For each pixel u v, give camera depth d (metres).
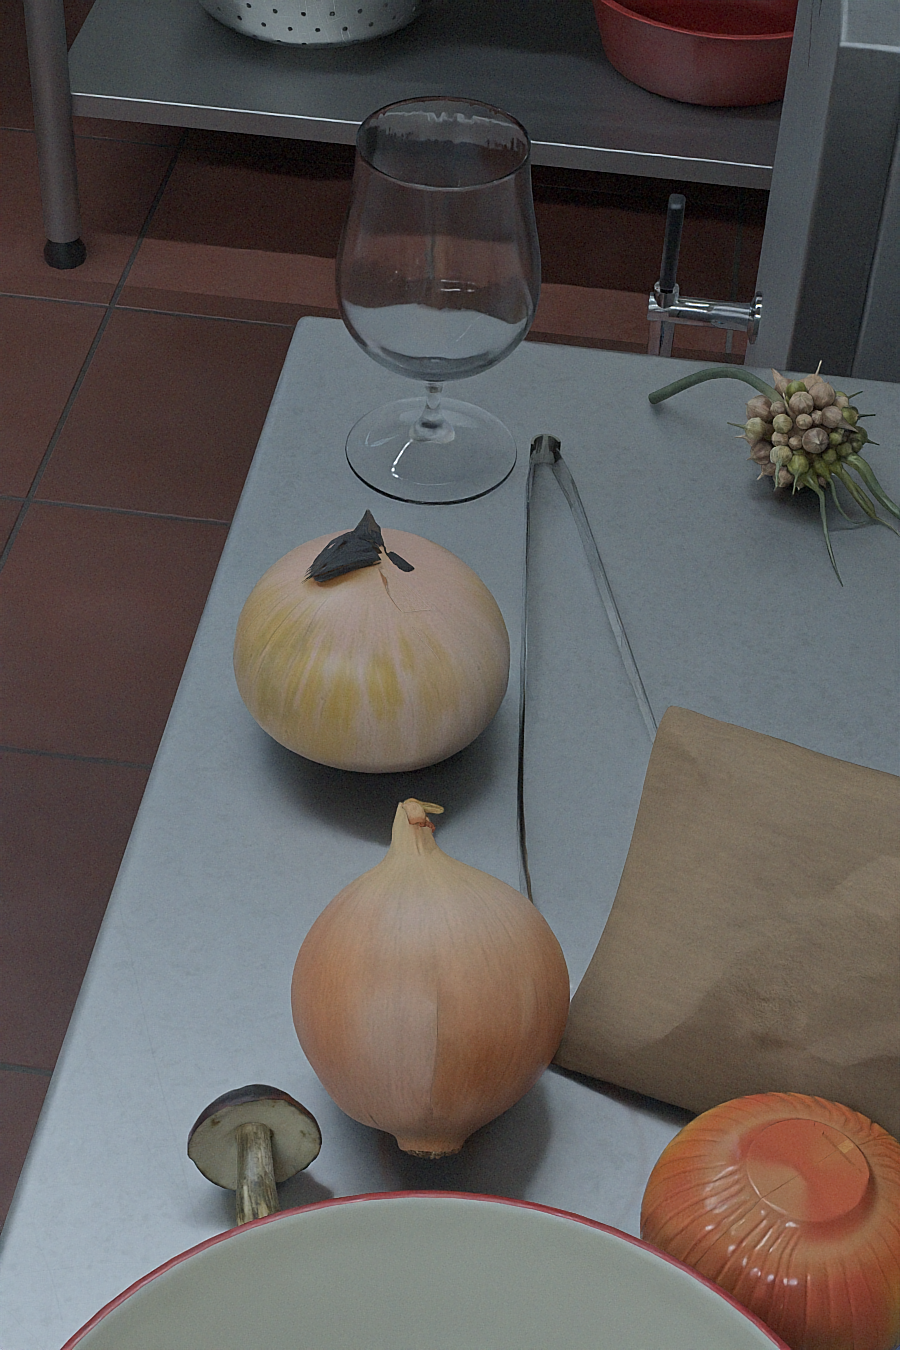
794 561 0.832
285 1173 0.635
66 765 1.852
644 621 0.807
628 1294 0.537
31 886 1.761
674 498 0.855
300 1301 0.545
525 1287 0.547
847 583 0.825
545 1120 0.657
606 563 0.828
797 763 0.651
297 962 0.632
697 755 0.658
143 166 2.483
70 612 1.980
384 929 0.611
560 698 0.778
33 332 2.264
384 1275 0.548
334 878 0.718
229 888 0.714
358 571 0.721
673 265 1.448
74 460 2.125
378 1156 0.646
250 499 0.846
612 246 2.405
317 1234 0.536
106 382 2.211
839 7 0.988
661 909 0.653
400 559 0.726
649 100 2.257
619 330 2.300
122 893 0.711
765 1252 0.557
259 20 2.235
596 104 2.248
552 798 0.745
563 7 2.384
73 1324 0.605
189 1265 0.521
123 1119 0.652
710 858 0.647
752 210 2.466
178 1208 0.632
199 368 2.231
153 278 2.336
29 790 1.831
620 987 0.653
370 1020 0.605
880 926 0.628
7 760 1.854
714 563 0.830
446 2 2.383
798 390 0.845
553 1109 0.659
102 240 2.381
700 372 0.871
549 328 2.298
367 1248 0.543
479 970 0.606
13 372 2.217
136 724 1.887
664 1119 0.658
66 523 2.062
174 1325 0.529
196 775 0.747
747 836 0.643
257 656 0.725
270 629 0.722
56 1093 0.658
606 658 0.793
